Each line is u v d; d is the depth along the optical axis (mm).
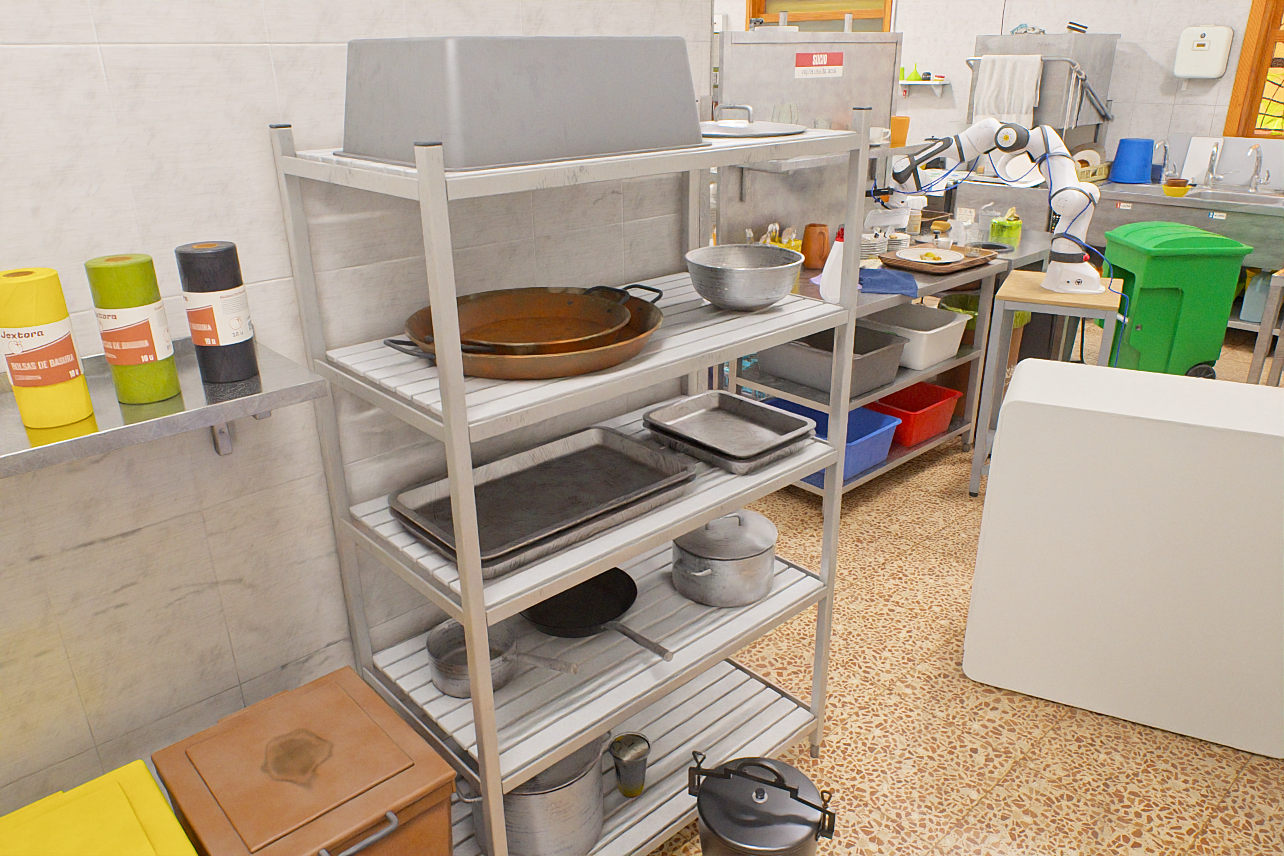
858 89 3827
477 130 1264
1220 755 2378
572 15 1858
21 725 1519
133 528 1554
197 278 1333
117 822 1426
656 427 2056
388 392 1811
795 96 3575
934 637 2867
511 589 1518
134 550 1565
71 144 1344
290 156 1522
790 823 1768
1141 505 2274
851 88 3794
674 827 2011
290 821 1424
